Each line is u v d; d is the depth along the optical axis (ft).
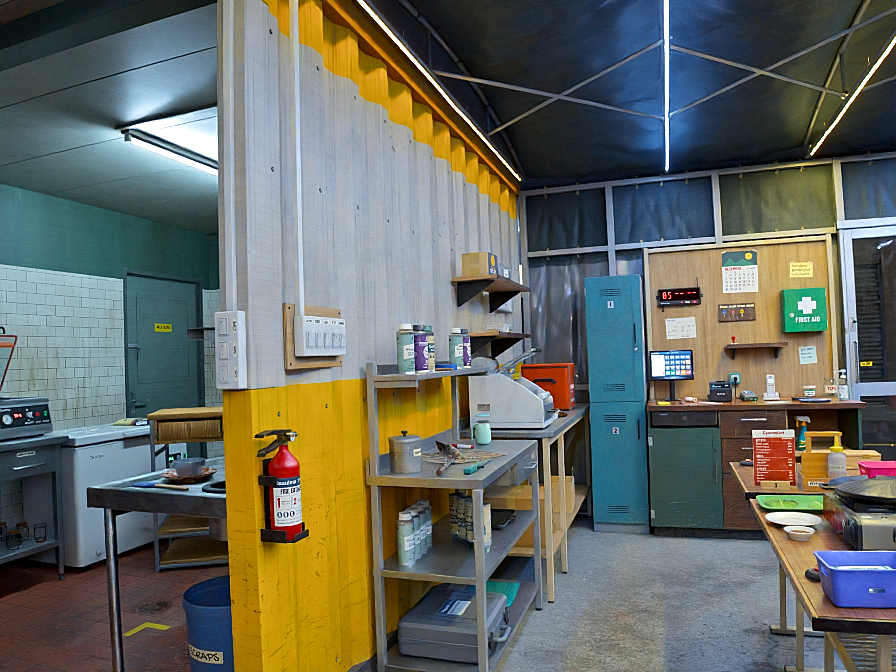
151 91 9.299
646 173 15.764
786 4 8.557
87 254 15.555
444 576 7.322
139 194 14.944
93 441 12.889
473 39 10.335
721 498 13.284
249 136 5.690
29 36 6.934
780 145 14.439
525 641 9.056
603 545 13.458
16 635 9.502
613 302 14.387
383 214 8.595
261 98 5.883
